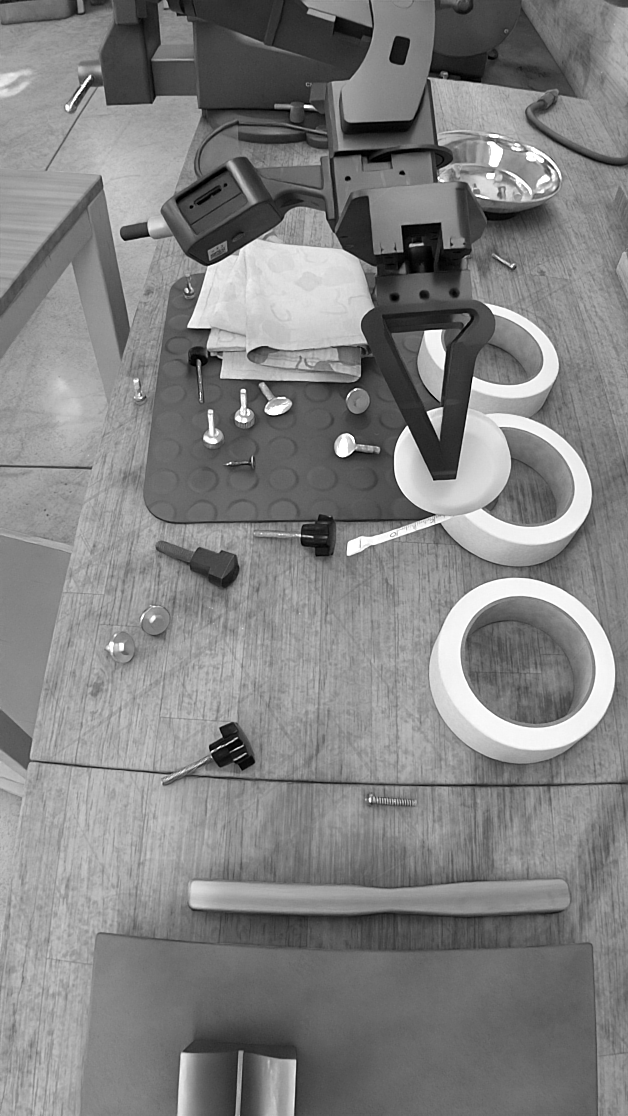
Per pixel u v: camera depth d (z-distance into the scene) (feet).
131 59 2.198
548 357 1.703
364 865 1.177
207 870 1.162
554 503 1.588
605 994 1.058
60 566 3.882
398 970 0.940
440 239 0.806
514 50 3.890
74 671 1.340
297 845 1.191
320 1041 0.884
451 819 1.222
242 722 1.304
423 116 0.915
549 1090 0.845
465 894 1.109
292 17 0.875
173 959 0.936
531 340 1.740
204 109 2.474
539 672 1.374
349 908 1.077
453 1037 0.889
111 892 1.132
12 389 5.666
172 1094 0.834
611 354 1.866
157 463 1.592
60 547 4.332
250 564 1.477
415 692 1.346
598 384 1.799
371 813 1.225
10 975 1.044
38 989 1.036
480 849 1.195
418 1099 0.842
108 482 1.572
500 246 2.102
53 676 1.332
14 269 1.817
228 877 1.158
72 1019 1.015
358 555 1.498
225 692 1.333
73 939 1.085
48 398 5.619
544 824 1.219
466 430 1.015
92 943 1.085
